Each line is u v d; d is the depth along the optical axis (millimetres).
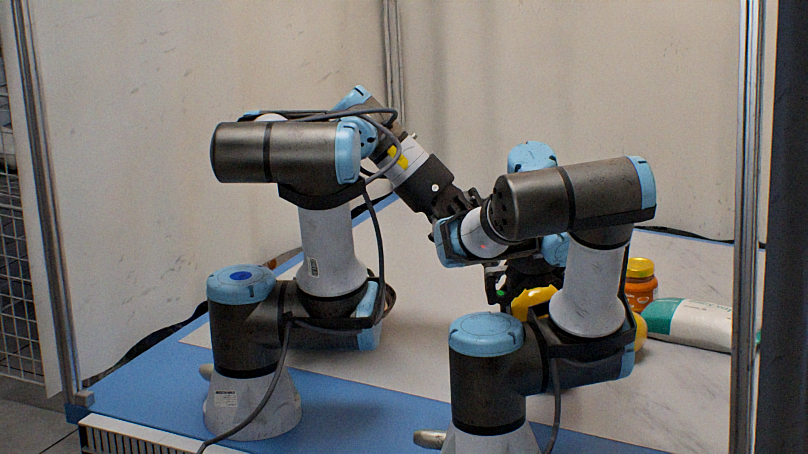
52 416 4112
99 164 2447
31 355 4419
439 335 2581
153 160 2564
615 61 2846
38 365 4364
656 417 2322
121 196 2508
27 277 4878
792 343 1927
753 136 1781
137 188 2550
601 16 2830
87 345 2493
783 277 1885
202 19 2605
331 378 2471
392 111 2260
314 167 2134
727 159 2813
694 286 2700
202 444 2282
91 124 2420
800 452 1993
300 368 2502
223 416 2315
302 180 2150
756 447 1912
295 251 3577
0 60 4351
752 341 1878
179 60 2565
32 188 2358
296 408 2344
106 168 2462
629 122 2877
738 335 1871
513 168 2244
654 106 2853
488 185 3068
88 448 2406
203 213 2690
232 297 2260
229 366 2301
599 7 2827
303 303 2258
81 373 2497
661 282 2719
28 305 4702
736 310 1860
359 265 2254
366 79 3028
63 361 2413
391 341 2570
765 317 1856
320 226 2187
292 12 2792
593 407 2356
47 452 3954
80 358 2490
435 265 2819
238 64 2678
